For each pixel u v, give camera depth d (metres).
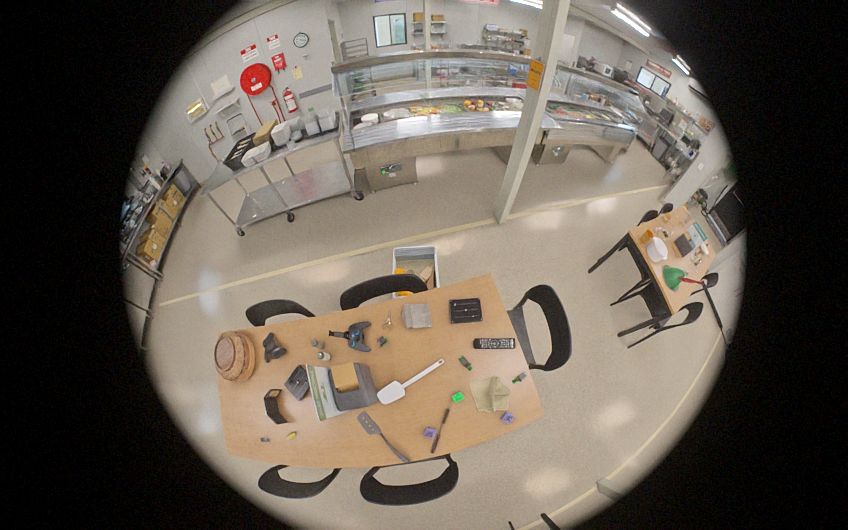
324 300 1.810
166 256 2.039
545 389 1.378
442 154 2.916
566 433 1.137
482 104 2.306
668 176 3.187
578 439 1.084
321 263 2.013
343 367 0.758
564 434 1.136
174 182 2.295
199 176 2.866
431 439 0.714
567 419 1.206
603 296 1.773
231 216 2.432
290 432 0.668
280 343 0.920
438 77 5.256
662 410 0.994
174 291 1.711
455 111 2.229
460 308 1.025
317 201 2.475
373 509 0.824
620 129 2.274
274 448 0.597
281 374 0.831
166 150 1.939
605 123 2.206
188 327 1.483
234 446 0.534
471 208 2.365
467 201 2.421
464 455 1.132
